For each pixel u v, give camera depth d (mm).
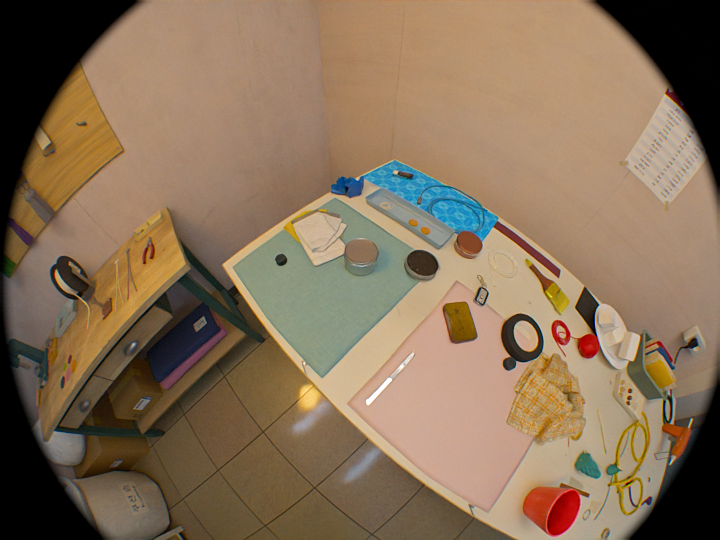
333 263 547
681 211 187
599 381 372
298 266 541
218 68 488
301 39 603
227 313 879
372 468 931
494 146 607
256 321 1351
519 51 309
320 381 405
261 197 1139
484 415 365
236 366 1187
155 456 778
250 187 1038
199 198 837
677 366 296
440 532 700
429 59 507
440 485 297
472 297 506
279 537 660
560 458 289
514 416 354
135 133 414
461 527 704
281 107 836
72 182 281
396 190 714
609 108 237
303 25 545
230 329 1090
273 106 803
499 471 296
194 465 819
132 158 463
